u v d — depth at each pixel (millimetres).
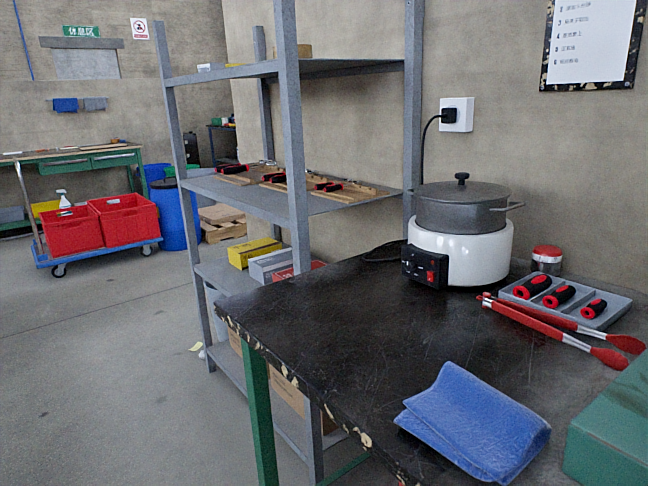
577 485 468
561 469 484
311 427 1262
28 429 1726
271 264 1618
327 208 1180
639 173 843
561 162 957
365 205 1531
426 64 1186
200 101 7685
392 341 756
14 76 6064
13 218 4292
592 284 928
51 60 6272
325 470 1467
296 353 735
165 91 1621
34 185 4681
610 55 830
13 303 2857
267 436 1031
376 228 1511
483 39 1038
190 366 2082
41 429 1722
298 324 828
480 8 1026
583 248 961
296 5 1588
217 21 7543
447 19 1103
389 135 1359
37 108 4541
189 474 1480
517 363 679
